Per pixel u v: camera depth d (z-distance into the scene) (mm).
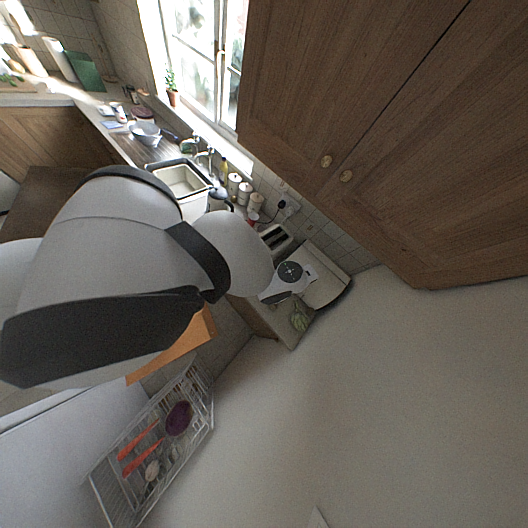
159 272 108
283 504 292
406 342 359
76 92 1297
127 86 1339
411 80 257
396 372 326
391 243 411
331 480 268
